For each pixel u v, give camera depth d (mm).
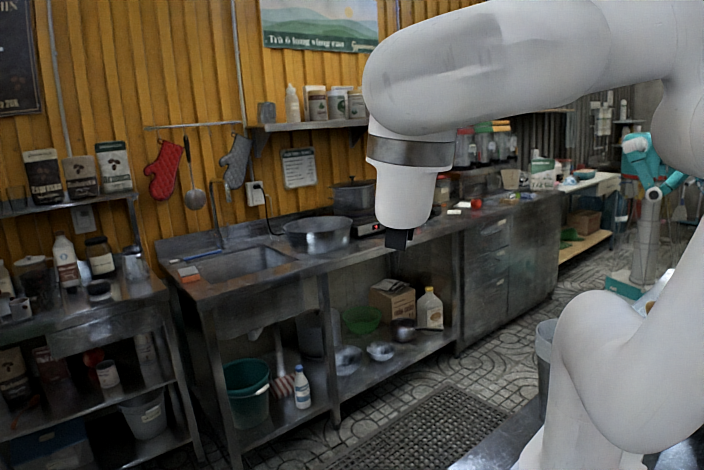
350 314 2657
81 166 1480
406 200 334
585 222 3893
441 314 2352
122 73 1662
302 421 1736
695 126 254
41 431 1479
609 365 261
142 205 1807
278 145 2151
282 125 1869
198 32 1826
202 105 1878
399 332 2268
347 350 2144
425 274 2503
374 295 2556
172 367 1630
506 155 2992
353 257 1728
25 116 1449
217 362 1448
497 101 255
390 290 2459
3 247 1485
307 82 2195
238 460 1564
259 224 2120
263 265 2005
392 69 259
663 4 250
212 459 1722
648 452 246
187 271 1545
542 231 2731
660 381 226
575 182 3317
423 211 348
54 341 1248
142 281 1541
